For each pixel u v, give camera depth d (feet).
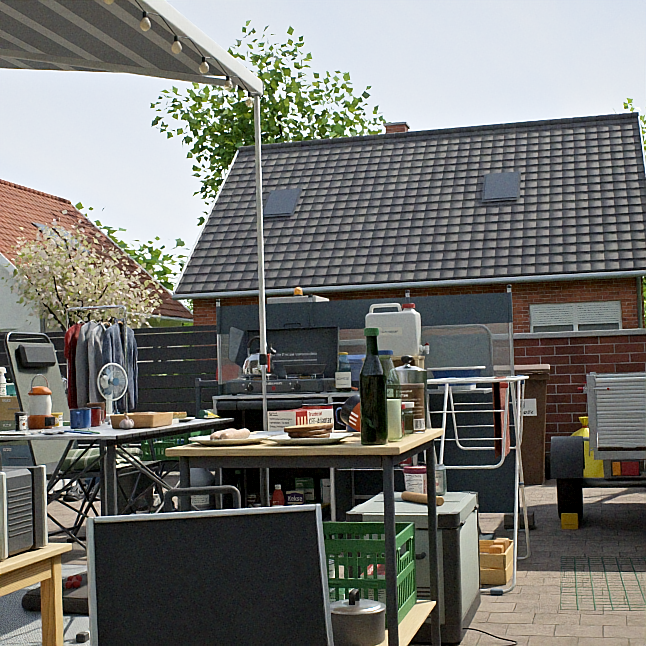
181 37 12.757
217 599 5.602
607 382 16.649
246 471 19.819
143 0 11.770
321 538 5.833
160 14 12.237
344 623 7.825
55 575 8.276
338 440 7.899
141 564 5.547
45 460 17.562
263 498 9.799
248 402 18.217
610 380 16.637
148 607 5.489
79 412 13.700
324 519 18.227
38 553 7.963
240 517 5.775
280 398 19.696
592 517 20.046
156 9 12.114
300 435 7.822
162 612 5.501
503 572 14.099
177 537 5.645
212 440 7.929
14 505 7.805
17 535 7.820
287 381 18.386
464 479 18.972
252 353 18.993
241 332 19.740
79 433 12.146
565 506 19.027
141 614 5.468
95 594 5.405
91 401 25.536
